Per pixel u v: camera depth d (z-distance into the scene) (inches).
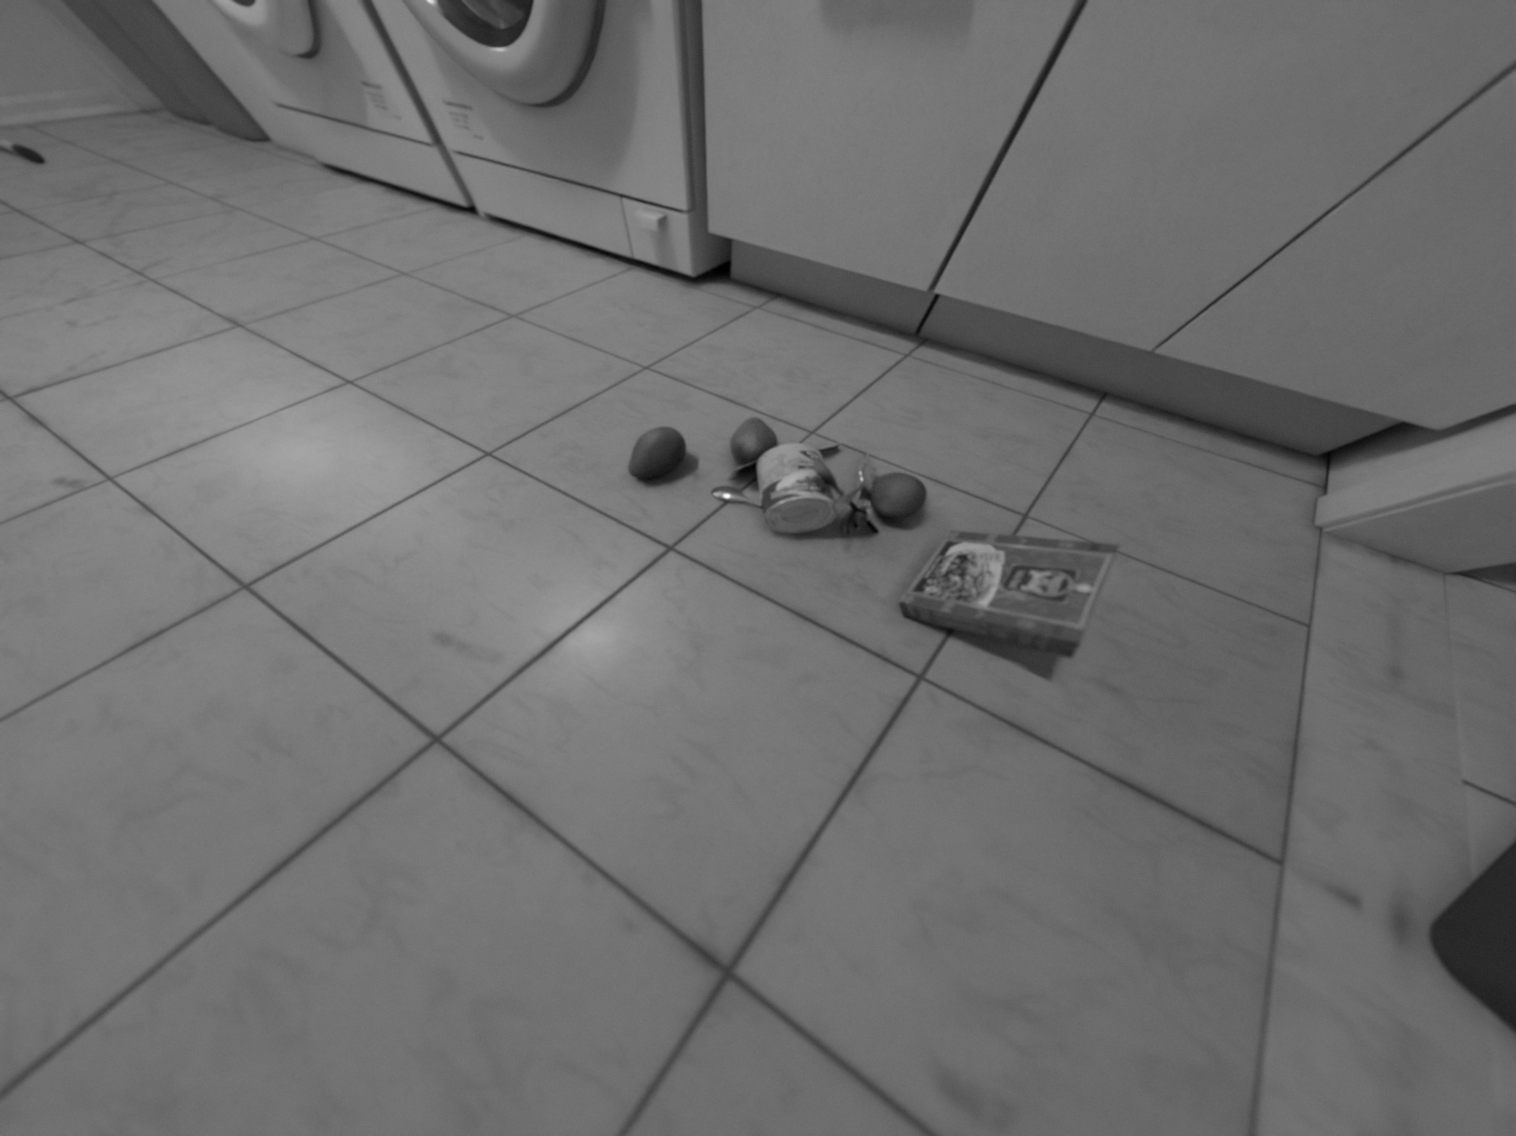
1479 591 15.88
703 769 11.72
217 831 10.61
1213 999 9.45
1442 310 13.32
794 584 15.14
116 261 27.08
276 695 12.47
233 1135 8.00
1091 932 10.03
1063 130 14.15
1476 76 10.15
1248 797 11.75
